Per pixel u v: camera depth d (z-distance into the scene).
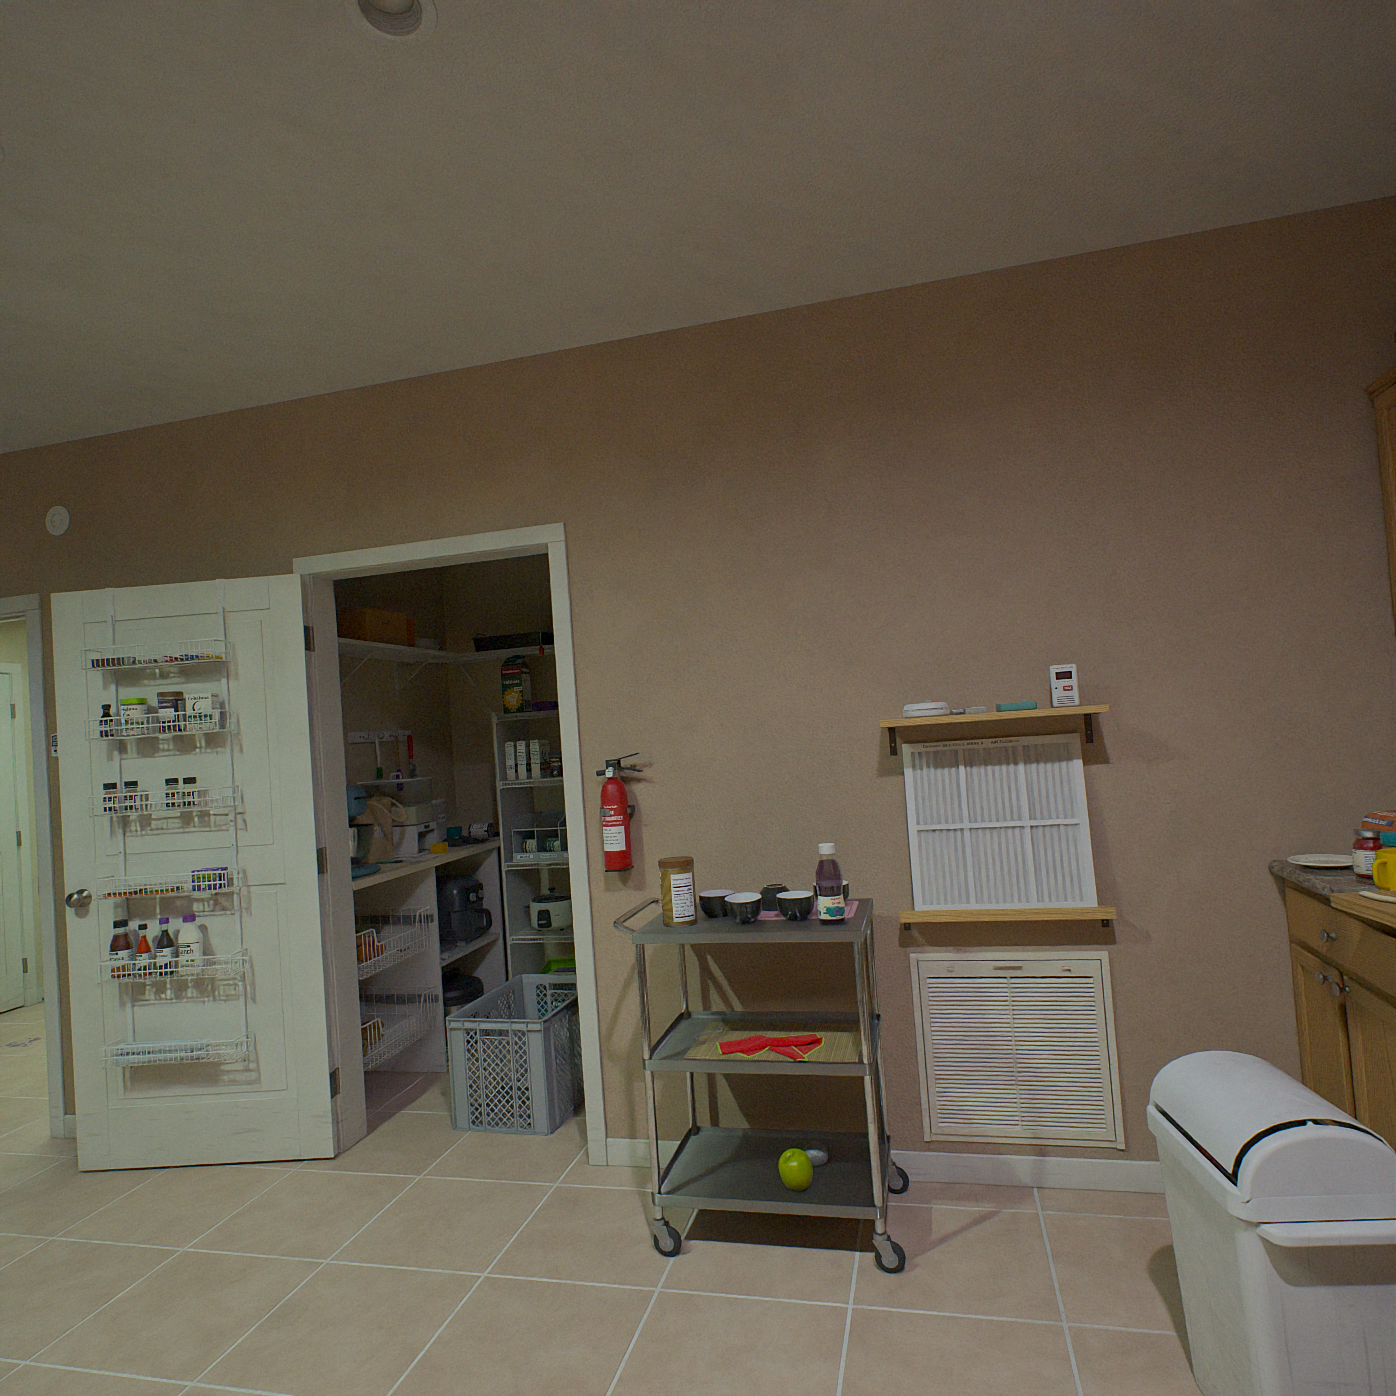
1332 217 2.491
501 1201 2.775
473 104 2.092
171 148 2.191
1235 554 2.538
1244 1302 1.571
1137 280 2.611
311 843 3.172
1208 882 2.543
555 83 2.044
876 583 2.781
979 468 2.711
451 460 3.145
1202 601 2.557
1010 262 2.680
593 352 3.021
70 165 2.232
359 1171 3.043
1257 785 2.517
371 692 4.339
